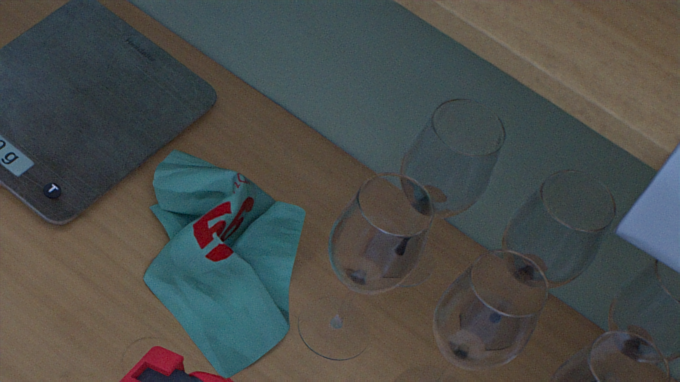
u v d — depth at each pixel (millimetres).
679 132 745
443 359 1150
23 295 1131
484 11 778
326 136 1273
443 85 1126
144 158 1203
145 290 1149
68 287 1141
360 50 1165
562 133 1073
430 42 1103
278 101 1287
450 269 1204
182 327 1134
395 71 1153
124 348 1115
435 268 1202
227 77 1296
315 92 1242
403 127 1193
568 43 773
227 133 1257
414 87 1150
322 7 1161
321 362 1132
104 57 1262
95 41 1272
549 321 1187
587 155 1071
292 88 1260
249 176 1232
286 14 1197
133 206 1197
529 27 776
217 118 1266
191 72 1266
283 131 1268
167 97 1245
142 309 1138
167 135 1220
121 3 1332
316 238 1203
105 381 1096
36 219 1175
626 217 766
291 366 1126
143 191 1207
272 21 1216
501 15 778
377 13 1121
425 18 793
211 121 1263
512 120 1100
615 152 1049
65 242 1166
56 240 1166
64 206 1162
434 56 1111
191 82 1259
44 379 1089
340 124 1248
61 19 1282
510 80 1072
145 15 1327
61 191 1168
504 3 784
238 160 1241
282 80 1262
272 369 1122
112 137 1211
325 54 1198
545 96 771
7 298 1127
